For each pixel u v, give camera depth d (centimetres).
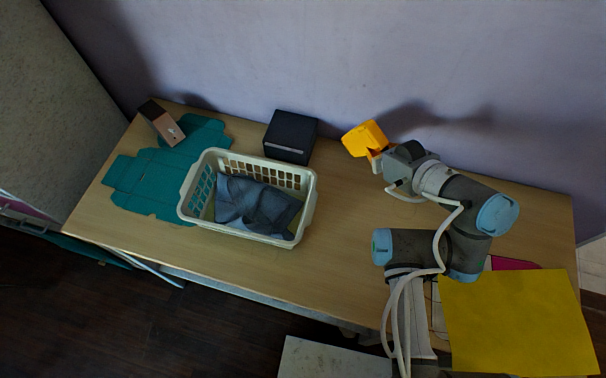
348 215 83.1
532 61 58.0
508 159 80.9
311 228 81.6
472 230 50.2
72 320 142.0
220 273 76.6
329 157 91.1
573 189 83.5
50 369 133.6
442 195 53.5
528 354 68.5
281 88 82.2
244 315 142.7
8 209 107.9
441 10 54.9
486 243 51.0
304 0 60.4
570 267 76.9
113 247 79.7
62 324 141.3
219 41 74.7
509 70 60.7
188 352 136.2
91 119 100.5
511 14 52.4
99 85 100.2
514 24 53.6
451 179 53.2
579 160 74.6
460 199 50.7
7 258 154.6
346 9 59.5
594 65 55.6
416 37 60.3
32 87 80.8
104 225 82.2
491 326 71.0
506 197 47.4
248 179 83.4
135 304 144.9
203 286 148.3
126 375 132.5
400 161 60.2
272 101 87.5
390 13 57.9
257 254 78.7
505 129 73.0
